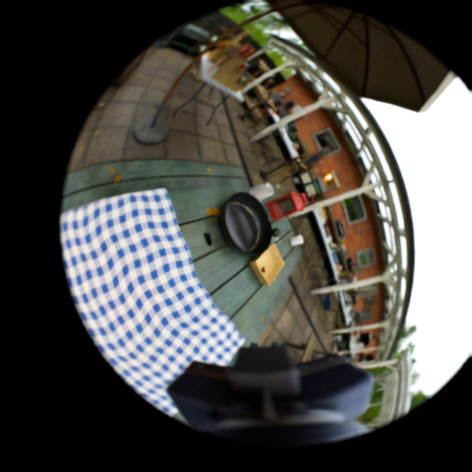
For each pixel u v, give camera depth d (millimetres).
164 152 827
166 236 315
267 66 2526
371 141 1923
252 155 2471
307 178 4108
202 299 356
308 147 4267
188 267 358
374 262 4418
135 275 178
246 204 733
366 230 4269
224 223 487
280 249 949
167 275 279
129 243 186
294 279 2475
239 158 2046
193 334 256
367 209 4097
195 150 1221
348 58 458
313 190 4133
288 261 997
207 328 313
